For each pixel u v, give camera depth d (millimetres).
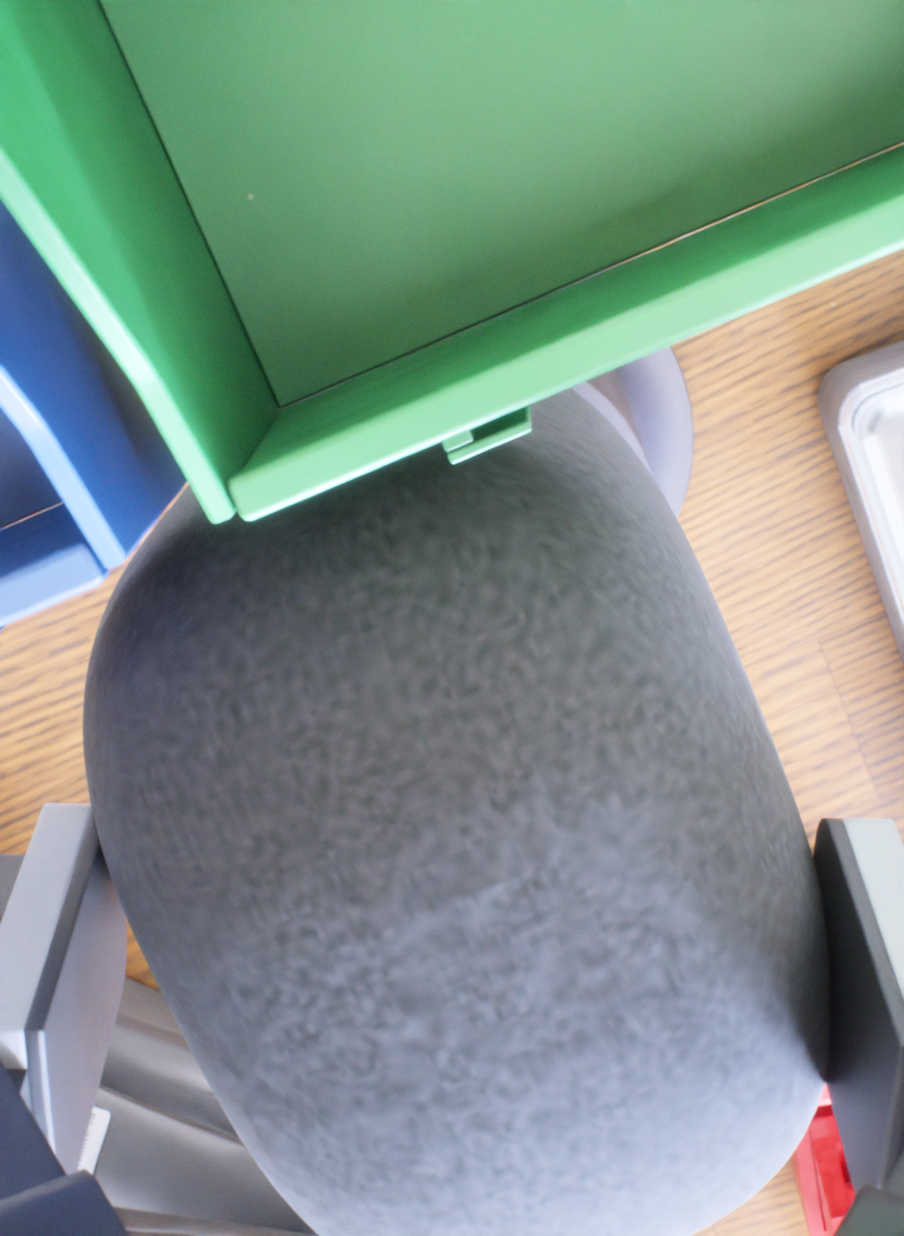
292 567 163
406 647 158
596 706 159
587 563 163
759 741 178
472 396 139
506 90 167
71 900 170
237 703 160
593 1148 166
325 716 158
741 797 168
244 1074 169
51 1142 159
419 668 157
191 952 166
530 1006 161
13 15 134
